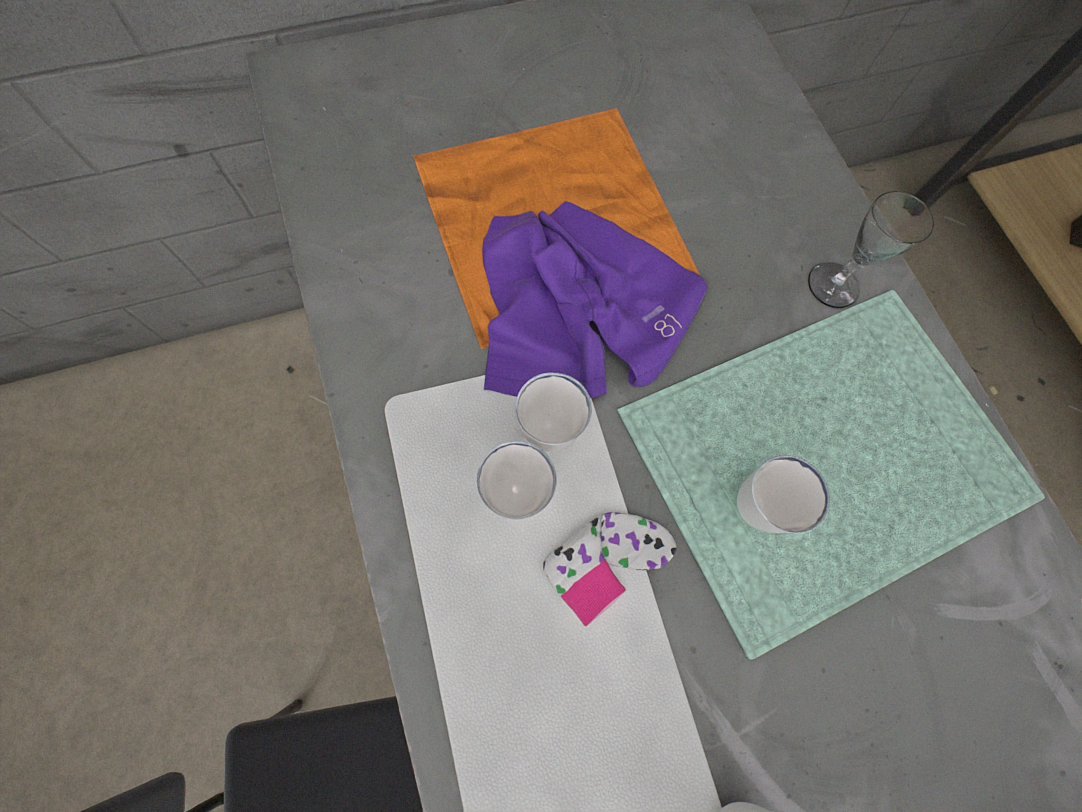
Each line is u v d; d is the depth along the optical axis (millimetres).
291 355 1602
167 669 1331
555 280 719
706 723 592
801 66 1410
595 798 561
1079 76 1886
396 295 731
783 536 655
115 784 1253
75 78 898
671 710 590
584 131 835
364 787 880
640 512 659
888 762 590
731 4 941
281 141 799
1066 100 2006
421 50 869
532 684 591
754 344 738
